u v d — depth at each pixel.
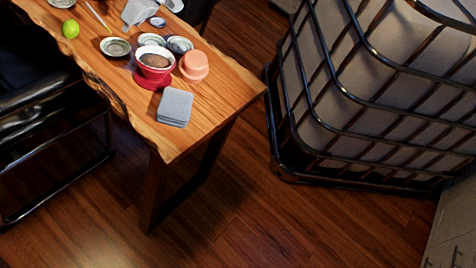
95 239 1.365
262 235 1.624
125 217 1.463
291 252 1.619
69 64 1.259
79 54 0.964
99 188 1.506
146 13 0.924
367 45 1.181
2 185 1.369
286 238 1.657
